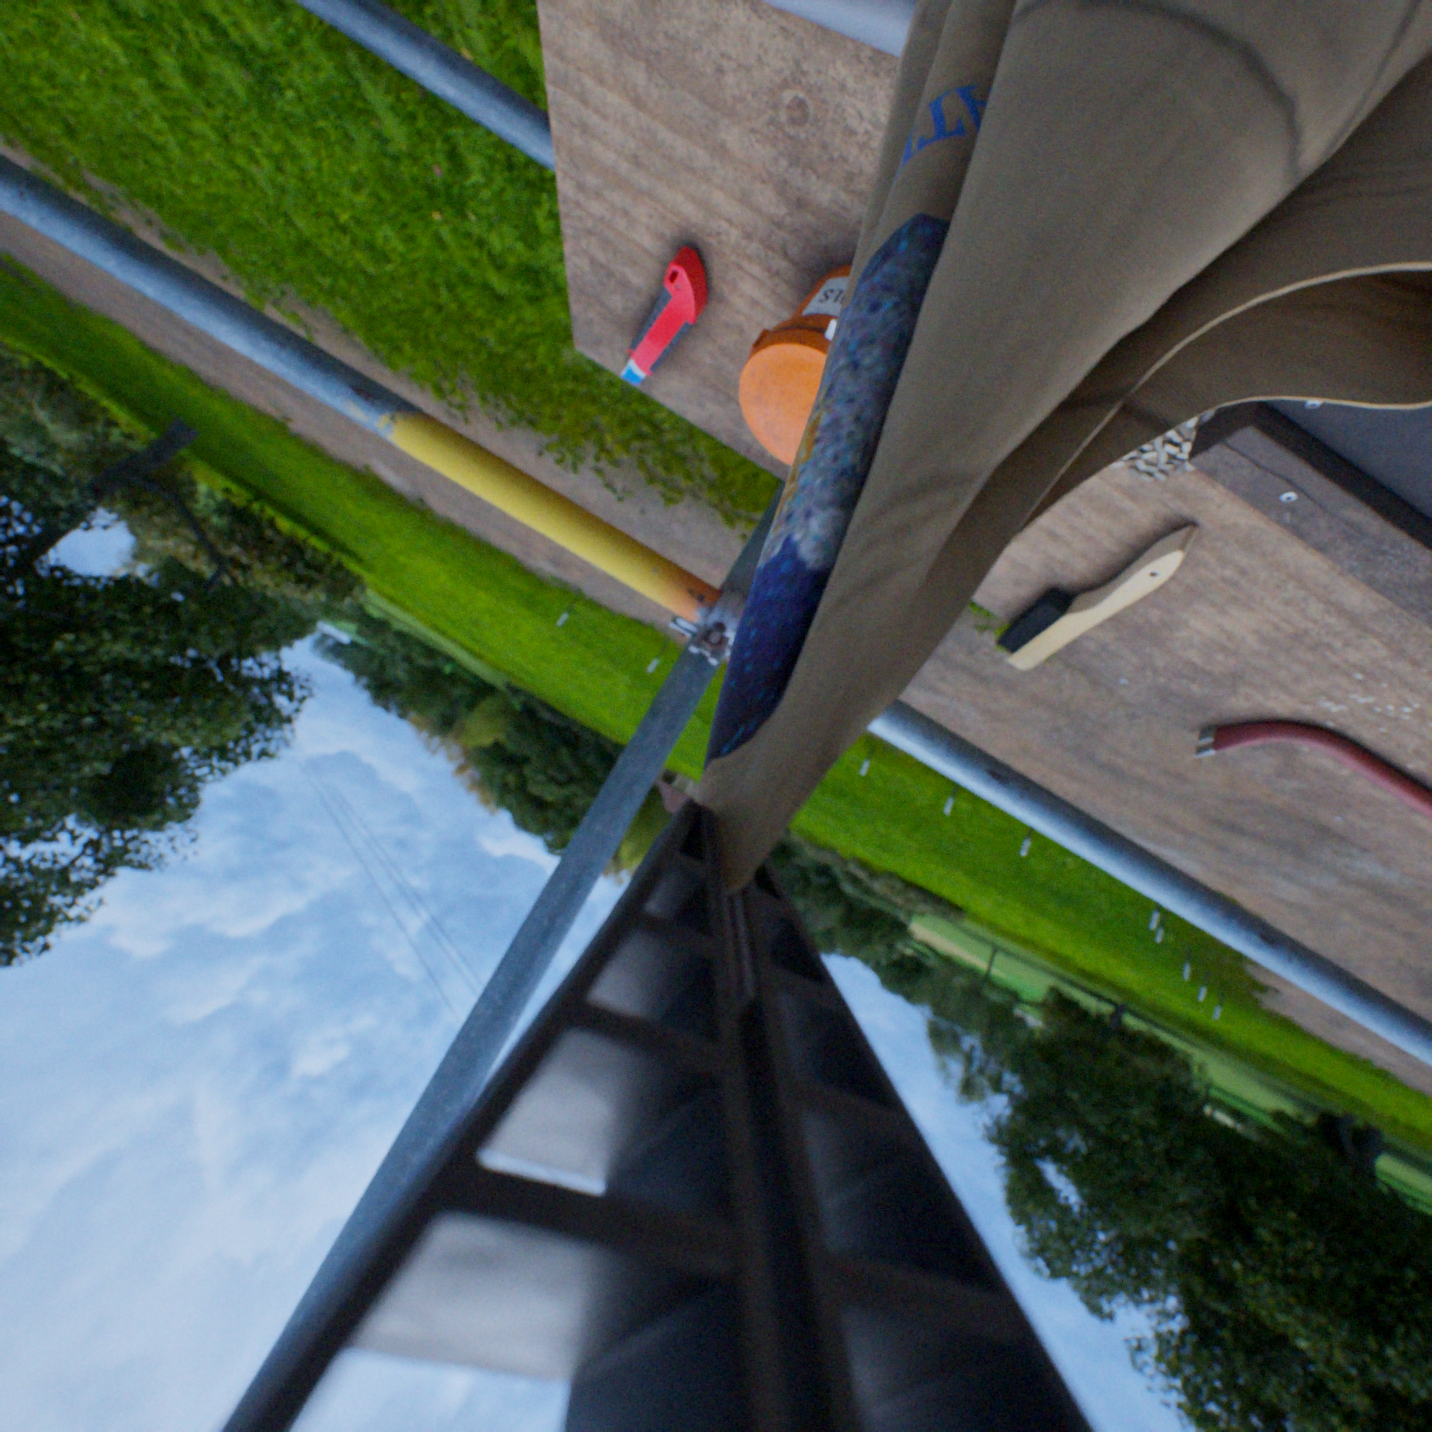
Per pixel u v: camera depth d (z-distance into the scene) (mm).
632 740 597
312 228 6023
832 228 361
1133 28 61
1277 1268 26940
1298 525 349
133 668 16219
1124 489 420
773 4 262
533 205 4384
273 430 14173
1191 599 480
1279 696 530
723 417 572
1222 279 78
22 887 17147
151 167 6590
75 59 5563
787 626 81
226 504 27979
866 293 89
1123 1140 32970
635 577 571
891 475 64
